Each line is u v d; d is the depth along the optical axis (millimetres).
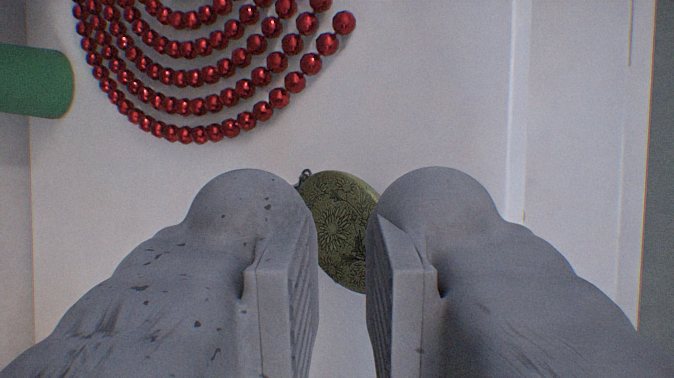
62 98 254
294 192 117
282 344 92
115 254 245
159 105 212
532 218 421
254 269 89
